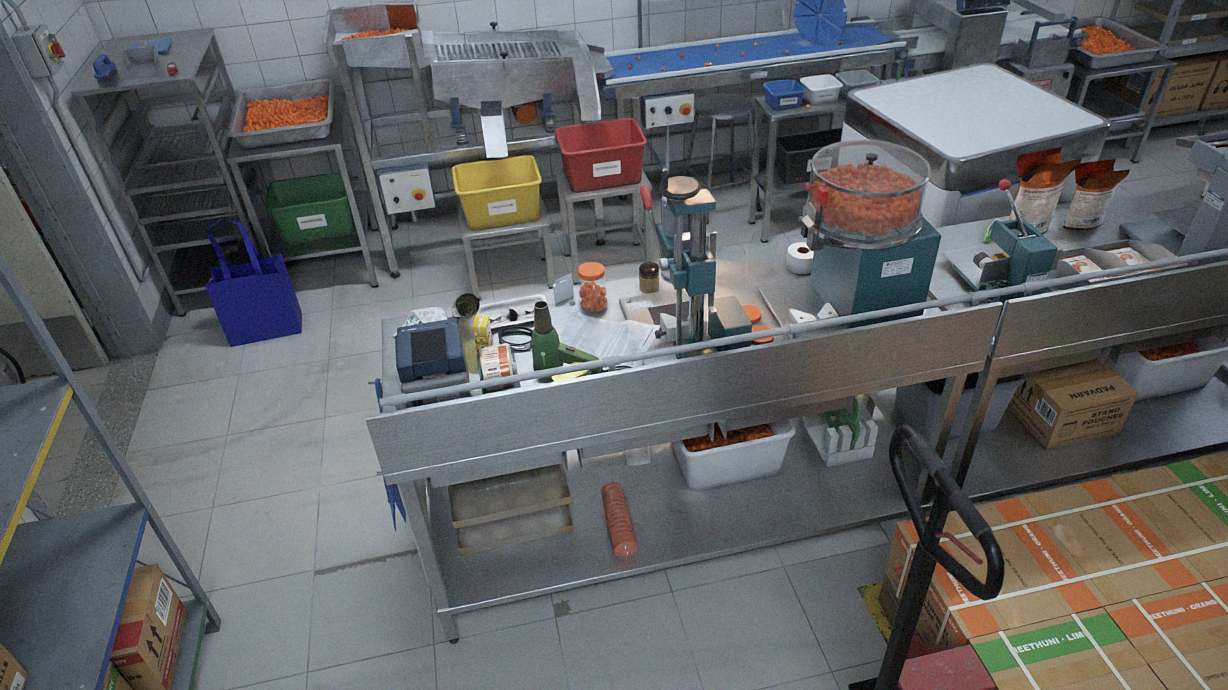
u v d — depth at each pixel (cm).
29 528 236.9
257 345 399.0
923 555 170.5
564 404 214.2
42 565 226.6
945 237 290.6
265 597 289.0
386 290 430.0
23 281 357.6
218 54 402.7
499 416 211.9
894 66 494.9
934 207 316.8
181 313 418.7
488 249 456.2
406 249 459.8
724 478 289.6
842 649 264.6
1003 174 313.7
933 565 172.7
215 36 404.5
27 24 327.3
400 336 233.4
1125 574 235.9
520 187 386.3
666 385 218.1
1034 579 236.0
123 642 233.5
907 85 355.3
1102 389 293.3
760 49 436.5
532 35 424.2
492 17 427.5
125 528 235.4
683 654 265.6
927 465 162.8
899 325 223.5
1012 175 315.8
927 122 326.9
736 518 281.5
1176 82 496.4
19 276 355.9
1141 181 482.3
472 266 406.5
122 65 364.0
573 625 275.4
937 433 261.3
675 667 262.3
